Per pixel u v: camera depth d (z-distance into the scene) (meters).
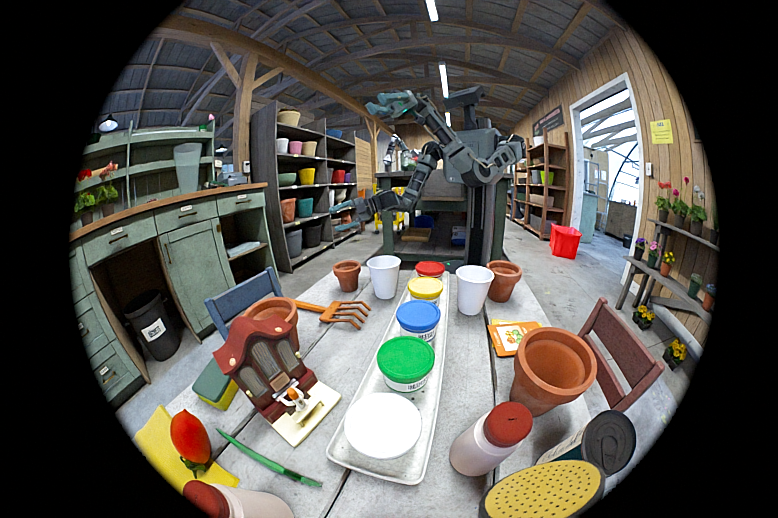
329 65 1.969
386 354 0.229
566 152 1.991
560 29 0.626
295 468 0.098
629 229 1.997
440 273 0.465
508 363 0.240
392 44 1.664
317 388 0.213
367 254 2.300
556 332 0.178
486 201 0.972
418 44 1.590
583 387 0.092
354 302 0.410
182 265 0.662
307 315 0.390
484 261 1.077
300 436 0.138
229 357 0.130
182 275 0.660
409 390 0.207
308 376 0.208
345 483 0.094
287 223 1.820
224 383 0.159
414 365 0.210
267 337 0.164
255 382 0.142
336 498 0.075
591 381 0.093
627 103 0.755
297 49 2.362
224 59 0.760
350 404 0.182
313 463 0.110
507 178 1.232
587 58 0.727
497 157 0.608
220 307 0.390
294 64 1.608
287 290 1.485
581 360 0.135
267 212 1.662
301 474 0.092
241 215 1.404
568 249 1.794
